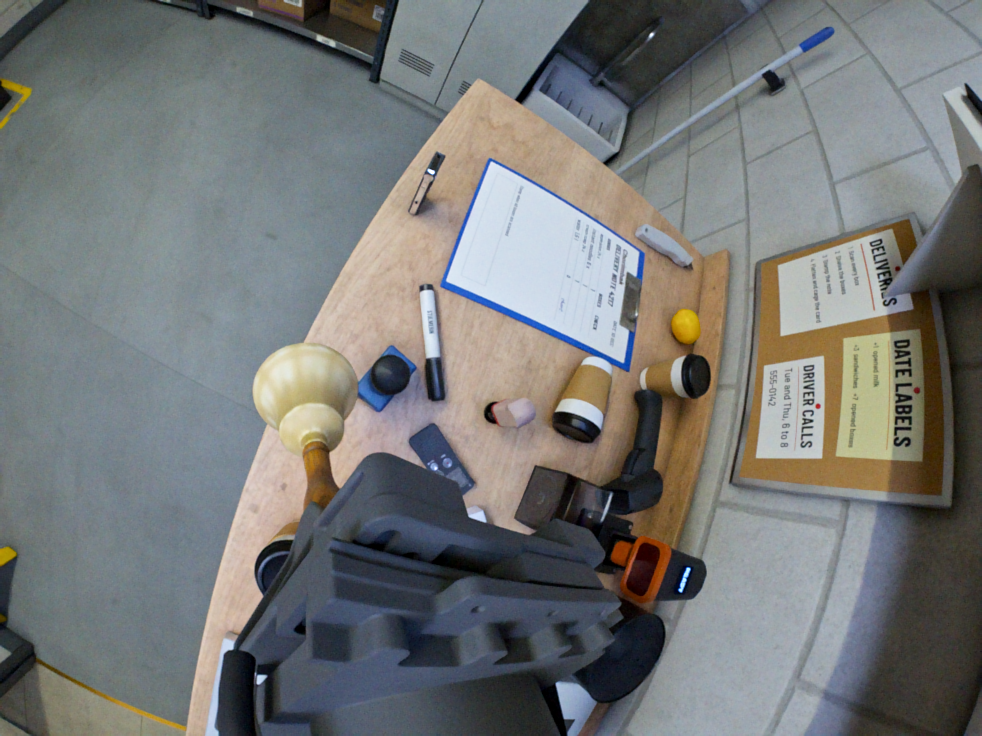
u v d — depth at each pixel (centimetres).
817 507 32.3
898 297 28.1
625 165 109.4
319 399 21.0
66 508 70.4
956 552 15.3
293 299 114.0
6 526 55.4
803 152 49.1
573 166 53.3
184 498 92.5
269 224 110.9
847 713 16.8
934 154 23.6
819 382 36.7
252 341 107.3
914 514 21.0
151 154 89.1
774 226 53.2
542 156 50.7
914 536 20.1
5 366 61.2
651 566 32.9
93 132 75.4
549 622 6.2
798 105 51.5
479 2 81.4
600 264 52.6
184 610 86.0
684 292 62.2
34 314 68.2
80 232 77.0
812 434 35.4
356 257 38.3
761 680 27.2
